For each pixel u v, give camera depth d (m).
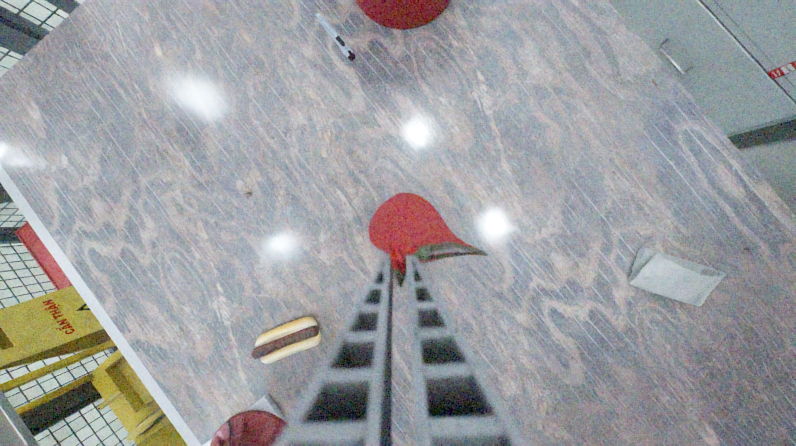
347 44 0.573
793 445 0.515
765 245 0.521
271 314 0.579
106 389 1.216
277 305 0.578
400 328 0.562
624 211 0.537
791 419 0.516
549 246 0.545
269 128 0.582
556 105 0.547
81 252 0.606
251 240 0.583
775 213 0.520
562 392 0.541
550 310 0.544
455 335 0.065
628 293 0.535
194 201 0.591
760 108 0.787
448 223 0.558
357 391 0.057
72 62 0.611
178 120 0.595
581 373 0.540
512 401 0.547
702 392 0.526
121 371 1.209
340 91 0.573
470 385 0.056
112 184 0.603
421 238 0.137
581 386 0.539
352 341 0.066
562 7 0.547
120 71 0.604
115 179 0.603
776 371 0.518
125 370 1.208
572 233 0.543
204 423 0.586
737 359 0.522
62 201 0.610
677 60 0.875
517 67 0.552
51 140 0.613
